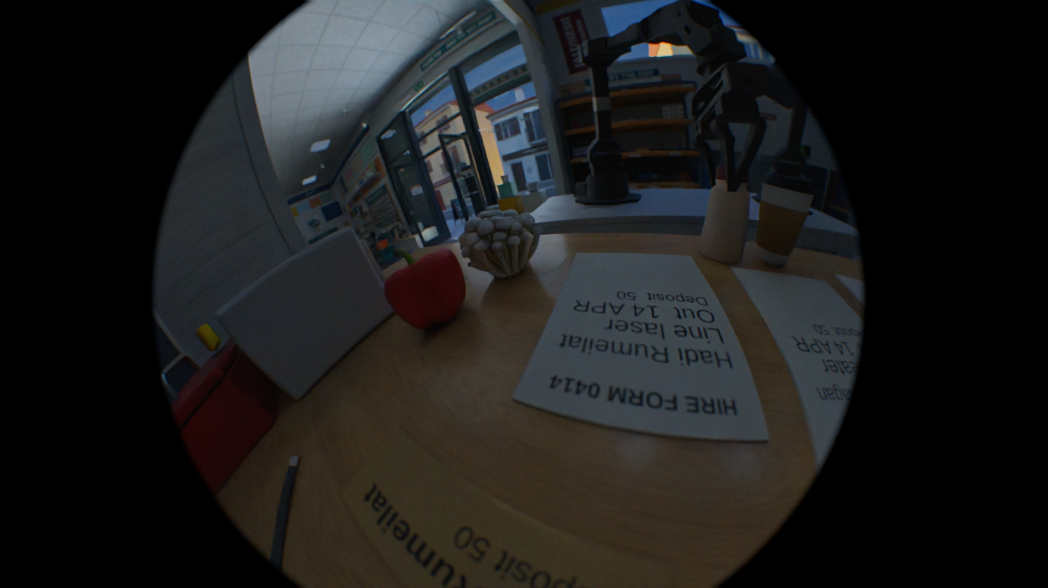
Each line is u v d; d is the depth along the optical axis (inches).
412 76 97.14
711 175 5.71
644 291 6.06
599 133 16.09
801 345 2.00
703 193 17.81
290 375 5.07
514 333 6.29
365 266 7.99
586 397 3.81
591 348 4.85
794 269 3.84
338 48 41.17
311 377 5.86
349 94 88.21
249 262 9.33
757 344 2.95
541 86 59.38
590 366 4.43
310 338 5.93
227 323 3.00
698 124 5.19
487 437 3.69
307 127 93.68
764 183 3.77
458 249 16.66
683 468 2.01
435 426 4.11
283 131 75.98
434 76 93.48
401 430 3.89
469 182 111.86
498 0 26.67
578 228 16.57
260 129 6.69
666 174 78.89
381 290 8.84
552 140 74.11
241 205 7.68
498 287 9.10
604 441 3.01
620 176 17.69
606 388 3.83
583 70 63.80
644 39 4.35
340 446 3.71
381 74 84.51
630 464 2.49
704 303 4.68
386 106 123.32
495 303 8.04
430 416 4.37
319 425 4.33
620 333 4.96
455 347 6.40
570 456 2.97
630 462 2.51
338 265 6.86
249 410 3.43
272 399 5.08
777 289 3.62
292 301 5.26
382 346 7.42
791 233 3.32
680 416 2.71
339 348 7.07
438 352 6.38
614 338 4.89
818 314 2.03
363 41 45.99
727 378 2.76
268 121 54.77
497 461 3.20
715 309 4.33
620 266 7.78
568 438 3.28
